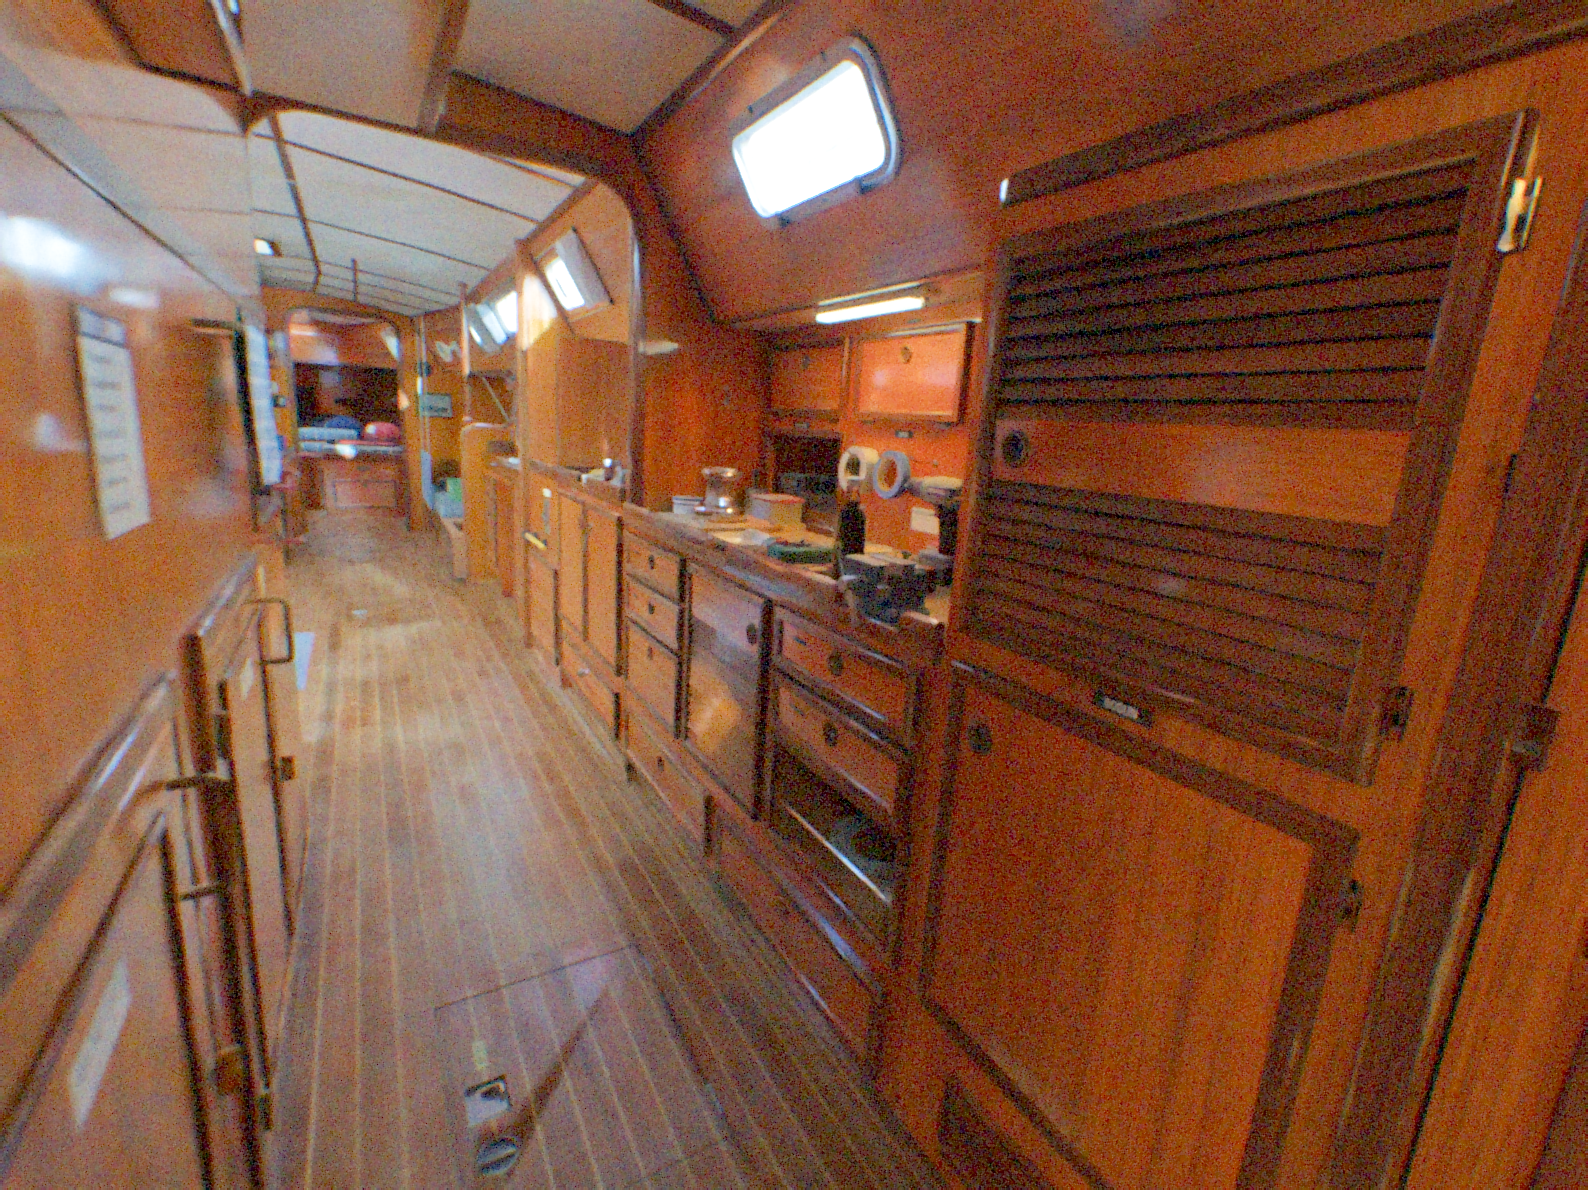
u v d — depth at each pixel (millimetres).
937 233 1269
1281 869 616
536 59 1587
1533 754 454
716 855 1654
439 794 2159
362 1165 1100
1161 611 696
